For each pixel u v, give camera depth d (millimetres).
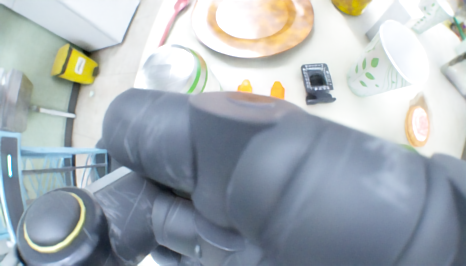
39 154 332
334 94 215
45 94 828
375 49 125
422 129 172
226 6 248
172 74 126
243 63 237
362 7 191
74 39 938
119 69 1159
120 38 1122
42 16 489
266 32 233
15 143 164
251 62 235
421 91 189
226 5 248
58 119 1012
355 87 196
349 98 211
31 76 641
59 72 787
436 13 114
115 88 1142
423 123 172
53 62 848
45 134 862
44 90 810
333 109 213
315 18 230
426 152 177
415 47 108
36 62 660
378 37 116
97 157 733
